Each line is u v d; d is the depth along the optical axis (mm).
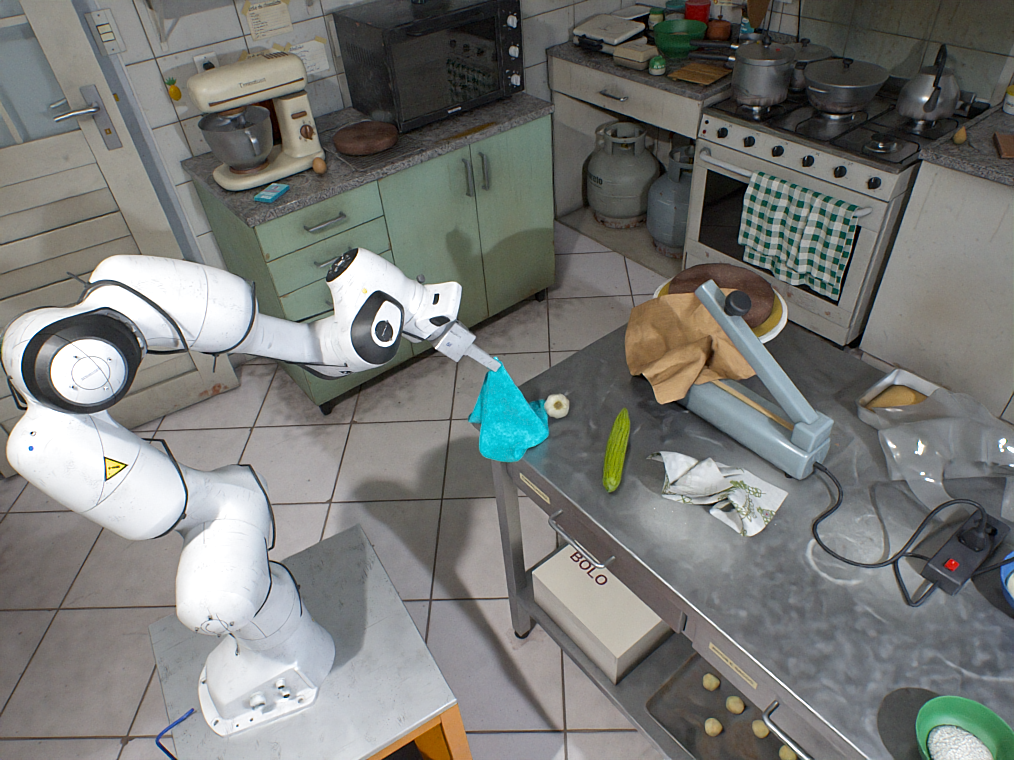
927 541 1118
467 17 2335
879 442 1279
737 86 2505
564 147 3481
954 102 2284
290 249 2205
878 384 1335
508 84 2572
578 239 3559
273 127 2471
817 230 2406
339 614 1254
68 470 775
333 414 2707
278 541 2272
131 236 2327
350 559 1341
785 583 1079
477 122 2493
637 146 3345
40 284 2262
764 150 2491
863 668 974
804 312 2693
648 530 1169
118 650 2021
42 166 2075
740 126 2537
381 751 1096
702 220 2869
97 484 794
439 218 2514
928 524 1141
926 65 2442
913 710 928
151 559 2253
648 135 3676
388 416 2677
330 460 2526
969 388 2361
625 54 2842
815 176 2375
